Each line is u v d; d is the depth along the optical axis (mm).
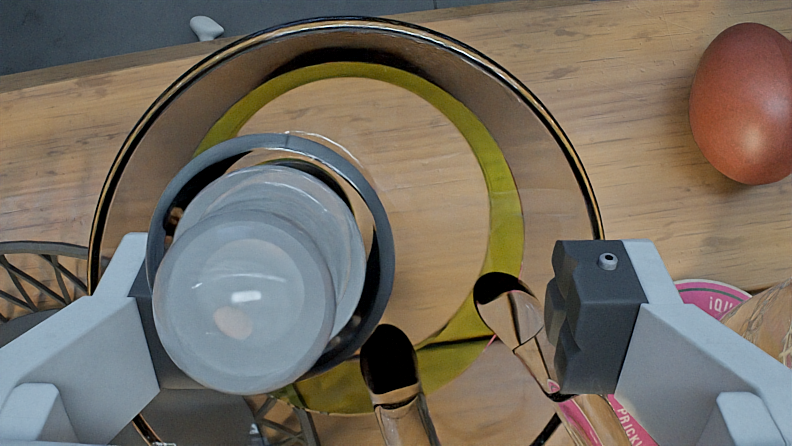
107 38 1195
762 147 279
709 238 321
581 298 92
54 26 1206
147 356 96
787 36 343
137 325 93
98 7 1211
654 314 89
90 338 85
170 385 101
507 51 346
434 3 1185
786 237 319
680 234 322
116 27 1200
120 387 93
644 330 91
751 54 284
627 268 97
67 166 341
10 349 81
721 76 289
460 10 684
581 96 339
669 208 325
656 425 94
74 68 686
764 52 282
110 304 89
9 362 79
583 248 101
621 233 323
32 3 1220
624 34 346
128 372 94
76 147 343
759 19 346
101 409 91
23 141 345
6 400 74
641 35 346
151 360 97
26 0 1222
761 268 316
